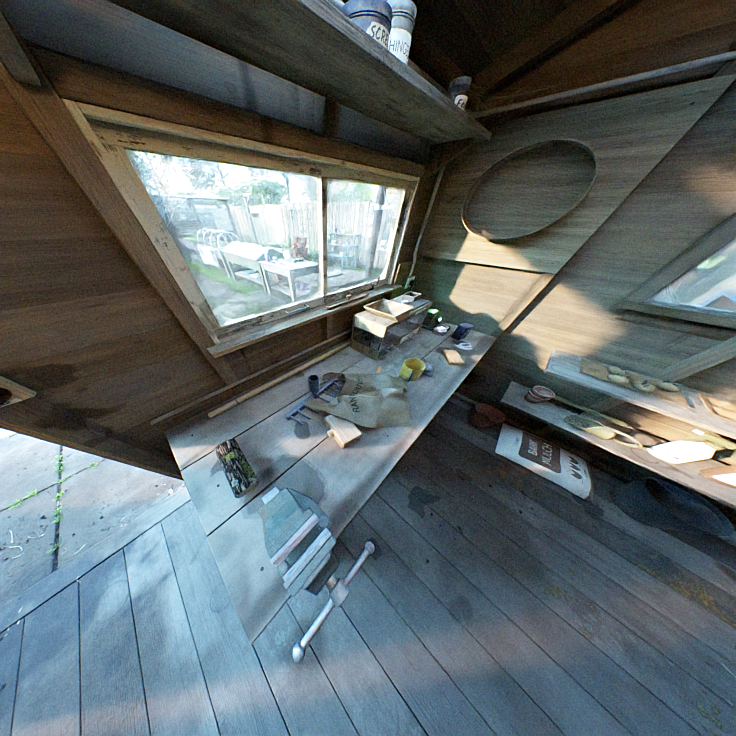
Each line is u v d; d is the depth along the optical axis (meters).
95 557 0.882
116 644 0.708
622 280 0.801
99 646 0.704
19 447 1.288
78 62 0.261
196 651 0.699
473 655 0.698
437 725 0.601
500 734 0.592
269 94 0.424
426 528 0.978
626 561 0.892
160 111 0.323
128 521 0.988
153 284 0.445
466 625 0.748
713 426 0.660
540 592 0.816
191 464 0.569
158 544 0.921
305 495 0.499
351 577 0.372
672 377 0.823
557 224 0.800
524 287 1.015
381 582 0.833
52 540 0.928
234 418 0.693
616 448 0.910
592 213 0.731
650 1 0.527
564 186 0.740
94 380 0.513
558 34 0.584
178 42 0.322
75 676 0.658
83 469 1.186
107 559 0.880
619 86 0.609
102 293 0.431
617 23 0.566
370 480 0.537
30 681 0.650
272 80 0.415
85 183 0.316
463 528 0.979
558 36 0.586
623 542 0.944
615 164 0.652
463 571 0.862
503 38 0.606
